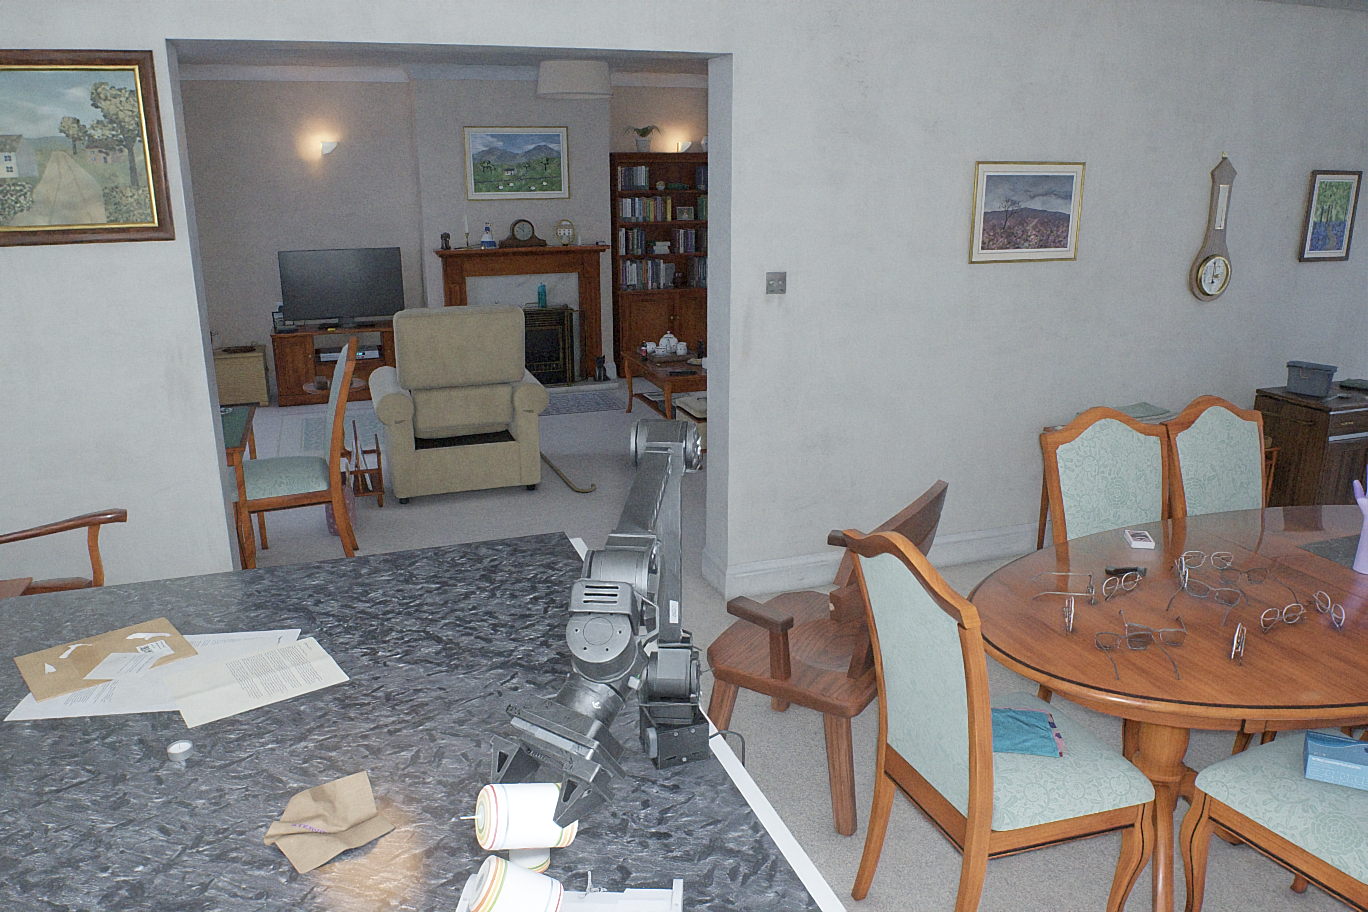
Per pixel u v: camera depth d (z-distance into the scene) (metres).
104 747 1.596
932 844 2.703
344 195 7.788
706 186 8.480
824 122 3.839
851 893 2.510
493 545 2.460
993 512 4.618
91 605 2.117
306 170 7.648
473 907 0.929
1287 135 4.623
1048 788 2.131
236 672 1.837
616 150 8.404
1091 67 4.170
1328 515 3.016
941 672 2.045
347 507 4.929
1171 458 3.140
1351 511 3.050
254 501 4.177
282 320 7.717
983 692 1.939
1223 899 2.476
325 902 1.262
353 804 1.398
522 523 5.135
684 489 5.666
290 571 2.301
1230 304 4.775
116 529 3.372
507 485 5.547
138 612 2.086
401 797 1.478
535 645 1.950
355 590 2.200
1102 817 2.155
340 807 1.399
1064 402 4.588
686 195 8.679
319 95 7.539
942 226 4.132
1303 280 4.898
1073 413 4.623
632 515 1.091
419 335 5.095
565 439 6.689
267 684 1.795
